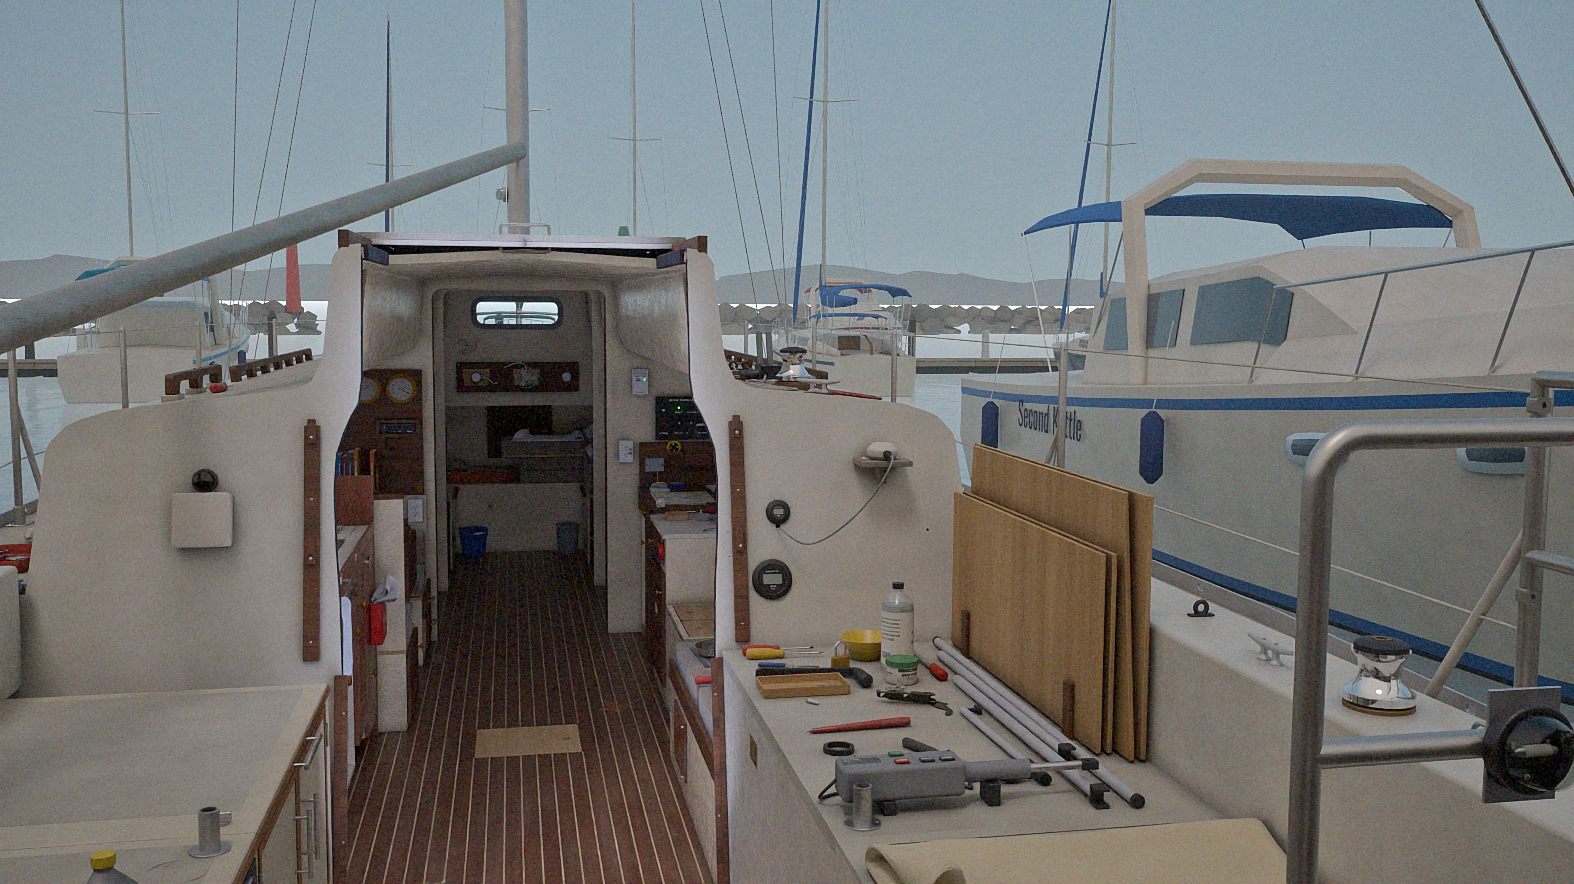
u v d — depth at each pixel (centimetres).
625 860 454.1
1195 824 247.1
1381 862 217.1
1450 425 114.8
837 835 253.3
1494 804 192.0
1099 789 266.9
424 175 562.6
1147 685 292.6
